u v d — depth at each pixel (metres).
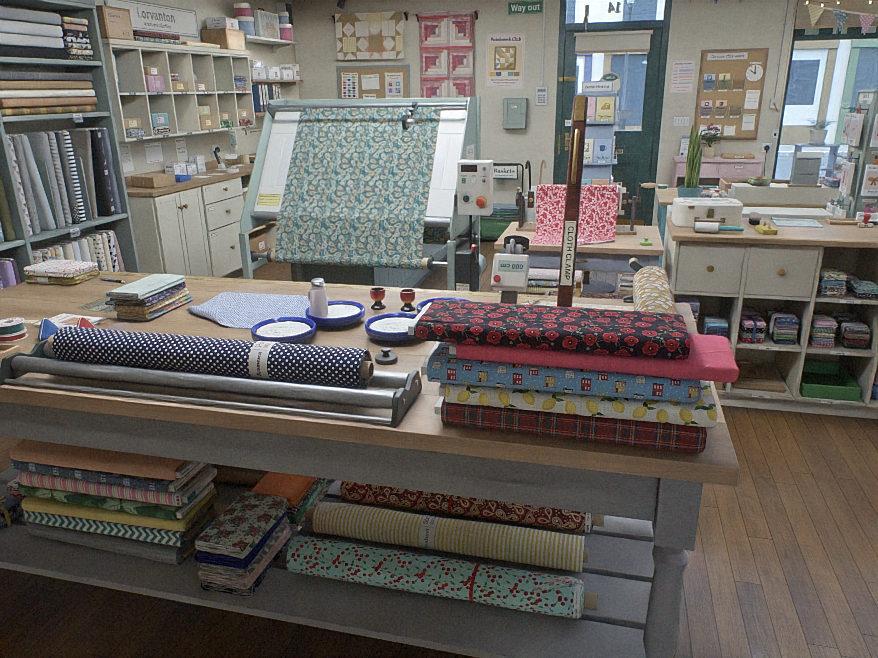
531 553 1.854
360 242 3.673
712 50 6.451
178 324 2.046
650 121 6.809
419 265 3.597
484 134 7.258
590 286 5.380
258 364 1.498
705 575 2.241
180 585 1.845
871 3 6.015
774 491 2.696
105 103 4.381
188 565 1.923
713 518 2.535
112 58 4.443
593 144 4.951
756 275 3.151
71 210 4.218
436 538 1.918
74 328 1.647
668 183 6.959
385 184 3.718
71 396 1.578
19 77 3.759
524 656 1.595
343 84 7.445
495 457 1.348
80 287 2.459
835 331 3.171
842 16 6.021
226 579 1.782
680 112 6.714
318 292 1.957
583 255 3.360
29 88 3.832
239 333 1.960
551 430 1.329
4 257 3.899
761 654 1.927
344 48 7.251
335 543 1.848
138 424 1.655
